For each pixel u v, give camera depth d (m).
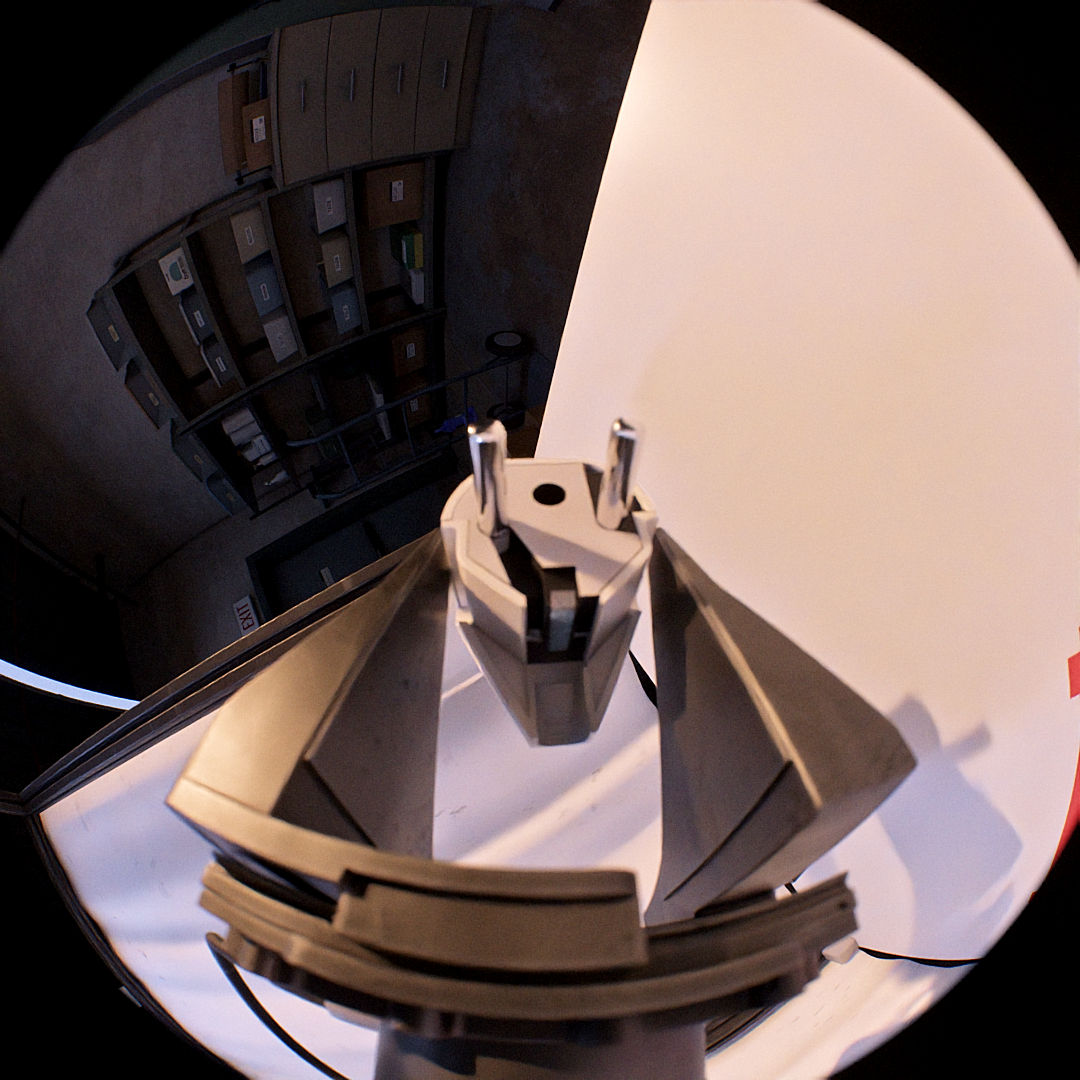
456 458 3.528
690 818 0.063
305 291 1.858
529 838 0.246
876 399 0.080
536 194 1.090
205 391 1.893
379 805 0.056
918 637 0.091
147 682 2.230
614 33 0.361
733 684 0.054
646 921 0.078
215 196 0.925
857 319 0.072
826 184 0.052
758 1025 0.109
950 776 0.076
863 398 0.083
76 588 1.740
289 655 0.056
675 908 0.062
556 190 1.012
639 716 0.309
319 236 1.405
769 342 0.102
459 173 1.319
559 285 1.309
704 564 0.185
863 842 0.132
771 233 0.078
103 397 1.244
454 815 0.255
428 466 3.403
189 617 2.503
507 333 1.652
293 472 2.664
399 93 0.703
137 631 2.376
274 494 3.084
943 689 0.082
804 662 0.052
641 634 0.276
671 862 0.068
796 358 0.097
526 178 1.067
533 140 0.907
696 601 0.070
